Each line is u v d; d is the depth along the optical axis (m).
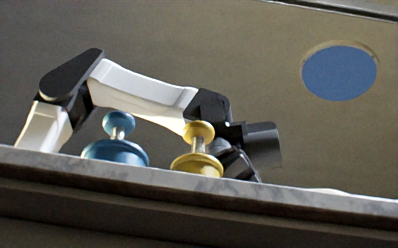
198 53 4.626
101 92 1.649
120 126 1.276
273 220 1.174
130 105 1.633
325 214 1.177
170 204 1.162
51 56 4.666
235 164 1.423
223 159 1.444
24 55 4.666
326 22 4.469
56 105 1.614
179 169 1.230
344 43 4.515
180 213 1.157
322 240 1.189
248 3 4.403
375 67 4.592
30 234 1.163
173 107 1.587
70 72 1.645
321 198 1.184
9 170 1.135
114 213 1.161
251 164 1.454
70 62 1.661
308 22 4.472
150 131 5.019
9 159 1.135
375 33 4.508
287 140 5.041
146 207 1.152
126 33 4.549
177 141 5.068
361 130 4.975
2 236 1.153
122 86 1.640
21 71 4.742
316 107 4.863
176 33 4.541
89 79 1.649
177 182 1.161
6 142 5.117
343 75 4.555
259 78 4.731
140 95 1.622
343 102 4.834
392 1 4.371
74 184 1.149
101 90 1.645
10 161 1.134
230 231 1.180
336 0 3.178
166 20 4.487
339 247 1.199
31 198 1.146
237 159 1.423
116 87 1.639
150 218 1.165
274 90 4.786
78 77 1.635
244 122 1.556
